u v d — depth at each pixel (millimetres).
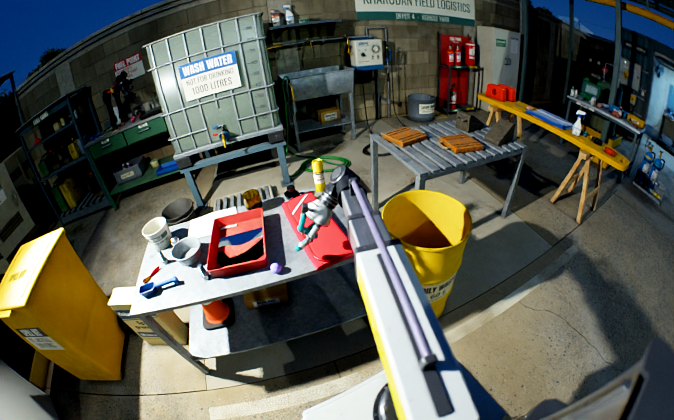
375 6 2892
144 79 2494
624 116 1824
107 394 877
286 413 941
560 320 1052
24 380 510
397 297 408
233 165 3046
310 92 2762
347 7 2822
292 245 968
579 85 5002
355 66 3063
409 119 3746
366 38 3063
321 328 1137
